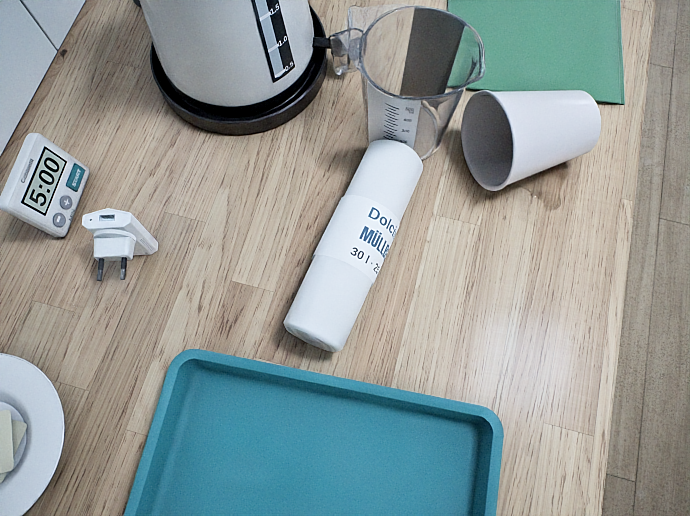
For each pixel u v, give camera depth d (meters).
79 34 0.586
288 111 0.532
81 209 0.517
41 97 0.559
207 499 0.429
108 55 0.576
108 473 0.439
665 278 1.430
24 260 0.500
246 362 0.438
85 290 0.490
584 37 0.572
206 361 0.440
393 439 0.443
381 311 0.482
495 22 0.579
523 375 0.463
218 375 0.460
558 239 0.504
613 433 1.302
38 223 0.474
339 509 0.426
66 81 0.565
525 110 0.453
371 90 0.435
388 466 0.437
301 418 0.449
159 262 0.499
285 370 0.436
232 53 0.457
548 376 0.462
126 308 0.484
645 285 1.424
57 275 0.495
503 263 0.496
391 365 0.466
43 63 0.559
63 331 0.478
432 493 0.430
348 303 0.434
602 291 0.487
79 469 0.440
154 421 0.423
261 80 0.493
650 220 1.485
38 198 0.470
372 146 0.484
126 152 0.537
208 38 0.441
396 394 0.429
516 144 0.445
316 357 0.469
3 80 0.514
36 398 0.443
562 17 0.580
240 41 0.448
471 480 0.431
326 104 0.554
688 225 1.480
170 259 0.500
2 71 0.510
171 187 0.524
